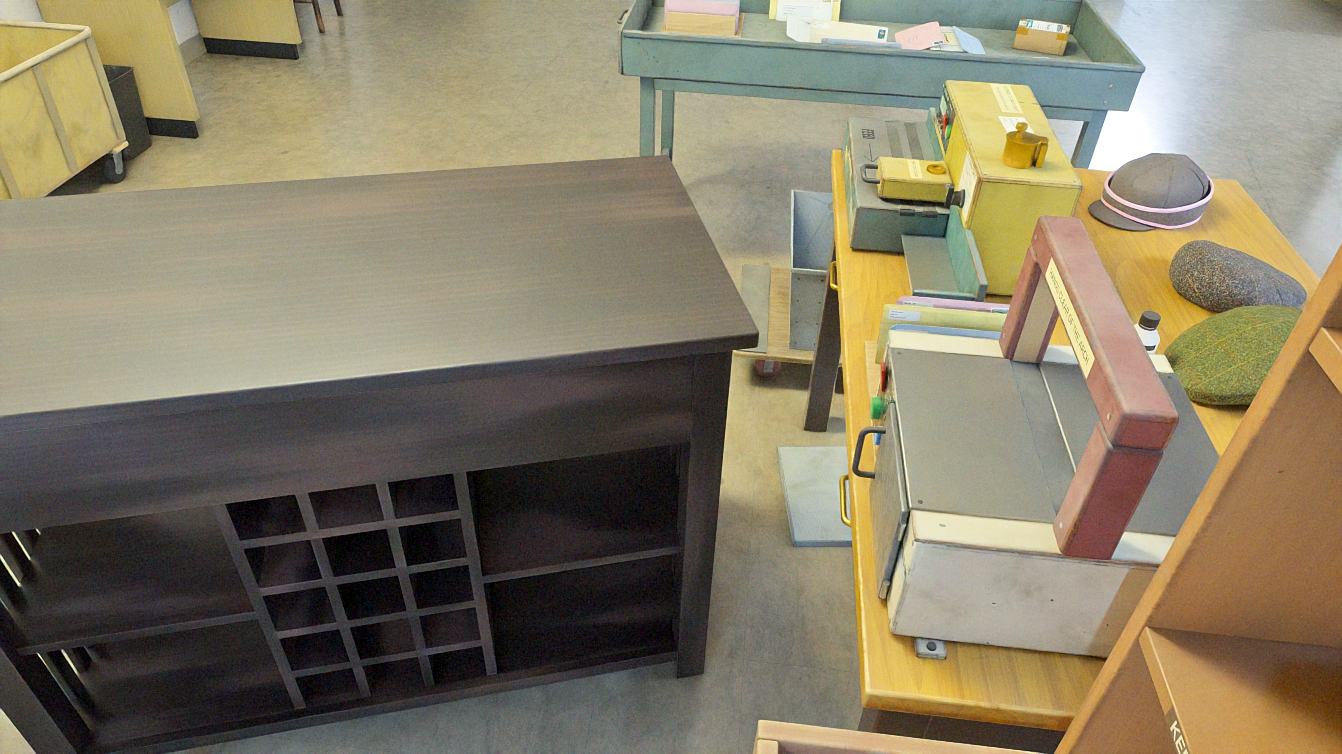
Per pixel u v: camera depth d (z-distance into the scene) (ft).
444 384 4.315
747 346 4.497
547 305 4.592
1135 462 2.815
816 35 9.331
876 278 5.556
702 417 4.817
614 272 4.859
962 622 3.382
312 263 4.832
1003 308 4.745
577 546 5.524
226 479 4.371
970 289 4.899
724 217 11.644
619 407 4.655
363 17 17.500
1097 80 8.397
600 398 4.589
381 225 5.175
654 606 6.405
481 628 5.617
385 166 12.480
